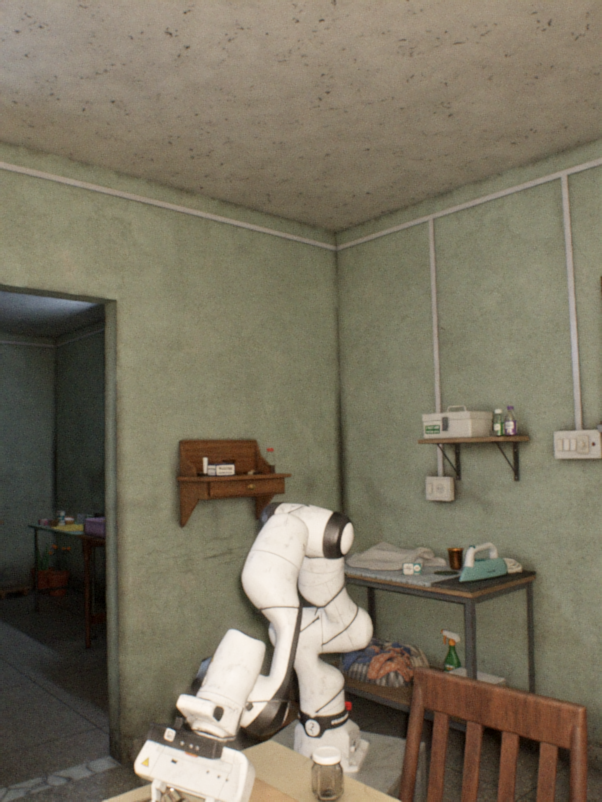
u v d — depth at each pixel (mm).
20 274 2696
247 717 1187
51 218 2798
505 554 3043
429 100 2449
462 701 1344
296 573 1340
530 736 1236
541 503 2917
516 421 2946
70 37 2009
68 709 3482
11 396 6813
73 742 3067
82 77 2237
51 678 3981
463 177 3168
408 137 2750
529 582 2905
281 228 3660
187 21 1956
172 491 3105
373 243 3718
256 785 1174
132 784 2662
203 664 1196
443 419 3064
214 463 3256
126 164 2946
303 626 1607
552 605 2860
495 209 3133
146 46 2074
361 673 3133
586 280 2789
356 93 2396
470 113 2549
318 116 2560
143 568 2981
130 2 1858
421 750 1706
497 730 3026
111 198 2989
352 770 1582
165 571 3053
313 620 1606
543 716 1219
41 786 2639
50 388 7094
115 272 2982
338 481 3824
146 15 1920
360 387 3763
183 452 3124
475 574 2741
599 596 2705
